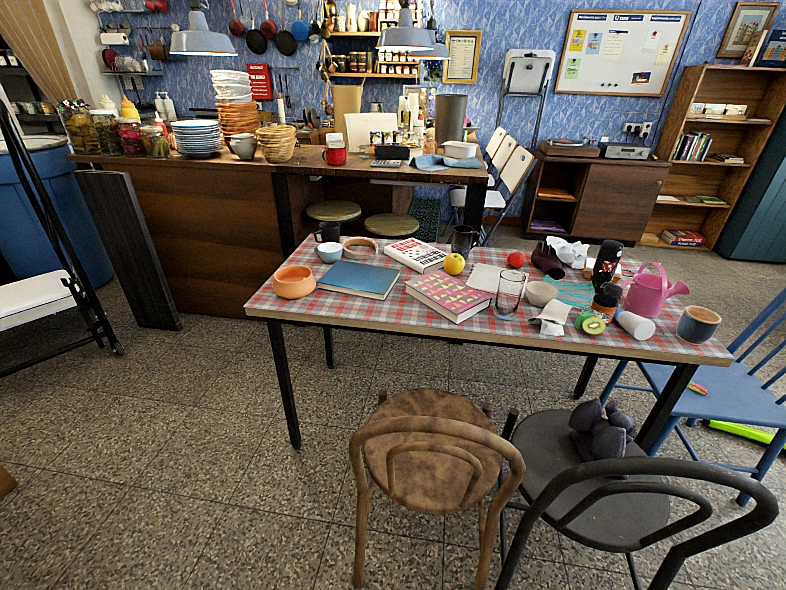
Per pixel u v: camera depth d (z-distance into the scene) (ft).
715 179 10.907
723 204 10.602
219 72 5.929
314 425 5.379
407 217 6.925
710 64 8.998
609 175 10.155
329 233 4.806
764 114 9.595
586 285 4.074
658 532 2.532
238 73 6.145
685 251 11.139
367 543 4.032
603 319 3.435
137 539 4.009
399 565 3.854
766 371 6.549
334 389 6.000
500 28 9.918
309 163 5.966
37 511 4.232
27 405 5.570
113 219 6.092
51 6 10.207
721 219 10.800
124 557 3.855
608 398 5.936
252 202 6.213
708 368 4.421
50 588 3.599
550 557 3.941
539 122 10.710
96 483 4.544
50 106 12.287
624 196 10.375
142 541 3.993
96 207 6.021
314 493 4.505
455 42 10.212
